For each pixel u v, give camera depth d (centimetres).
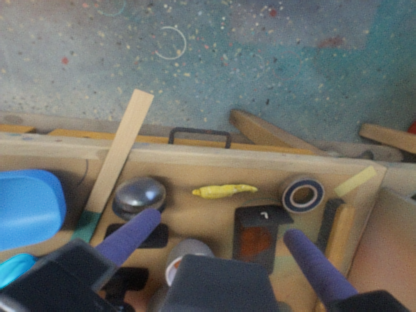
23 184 33.3
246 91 123.6
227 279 8.3
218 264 9.3
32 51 102.8
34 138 33.9
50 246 37.5
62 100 110.3
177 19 108.0
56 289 8.8
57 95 109.3
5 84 105.1
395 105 141.4
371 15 122.6
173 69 114.2
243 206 41.4
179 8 106.8
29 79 105.7
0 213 34.0
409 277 40.8
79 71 107.8
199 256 9.7
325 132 139.2
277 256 46.2
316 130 137.8
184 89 117.9
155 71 113.1
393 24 126.0
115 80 111.4
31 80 105.9
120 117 116.9
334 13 119.1
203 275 8.4
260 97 125.9
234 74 119.8
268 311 7.0
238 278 8.5
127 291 42.6
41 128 91.8
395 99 140.1
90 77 109.3
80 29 103.1
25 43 101.7
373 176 44.1
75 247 11.3
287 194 40.1
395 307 10.5
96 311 9.0
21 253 37.0
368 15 122.3
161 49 110.6
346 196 44.5
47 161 33.4
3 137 32.8
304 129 136.3
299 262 15.6
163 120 120.9
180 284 7.7
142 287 42.2
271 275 47.5
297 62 123.5
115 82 111.7
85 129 94.5
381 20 124.3
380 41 127.6
